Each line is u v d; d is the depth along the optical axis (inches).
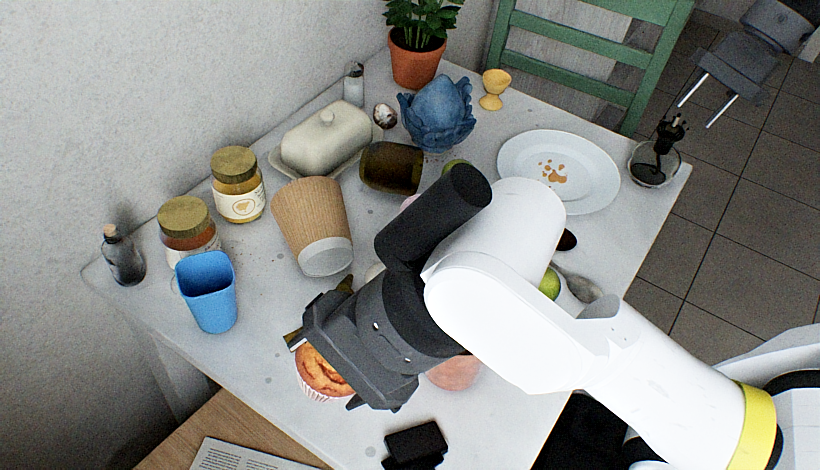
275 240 34.51
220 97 35.40
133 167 32.33
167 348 37.15
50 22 24.74
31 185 27.65
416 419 28.06
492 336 14.93
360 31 44.63
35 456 36.95
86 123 28.53
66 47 25.85
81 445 40.33
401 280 17.12
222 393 40.37
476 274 14.19
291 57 39.22
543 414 28.62
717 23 110.54
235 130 38.01
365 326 18.39
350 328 19.69
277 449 38.16
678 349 15.84
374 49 47.58
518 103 44.38
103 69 27.89
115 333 37.71
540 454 50.03
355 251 34.35
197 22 31.23
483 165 39.75
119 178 31.88
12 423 33.94
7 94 24.68
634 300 69.72
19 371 32.51
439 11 40.02
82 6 25.57
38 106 26.07
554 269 34.40
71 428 38.57
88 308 34.62
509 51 56.66
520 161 39.69
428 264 16.34
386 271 18.33
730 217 79.54
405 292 16.94
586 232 36.42
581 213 36.40
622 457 34.51
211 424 38.94
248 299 31.79
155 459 37.28
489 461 27.00
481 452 27.24
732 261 74.55
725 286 71.90
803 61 105.93
